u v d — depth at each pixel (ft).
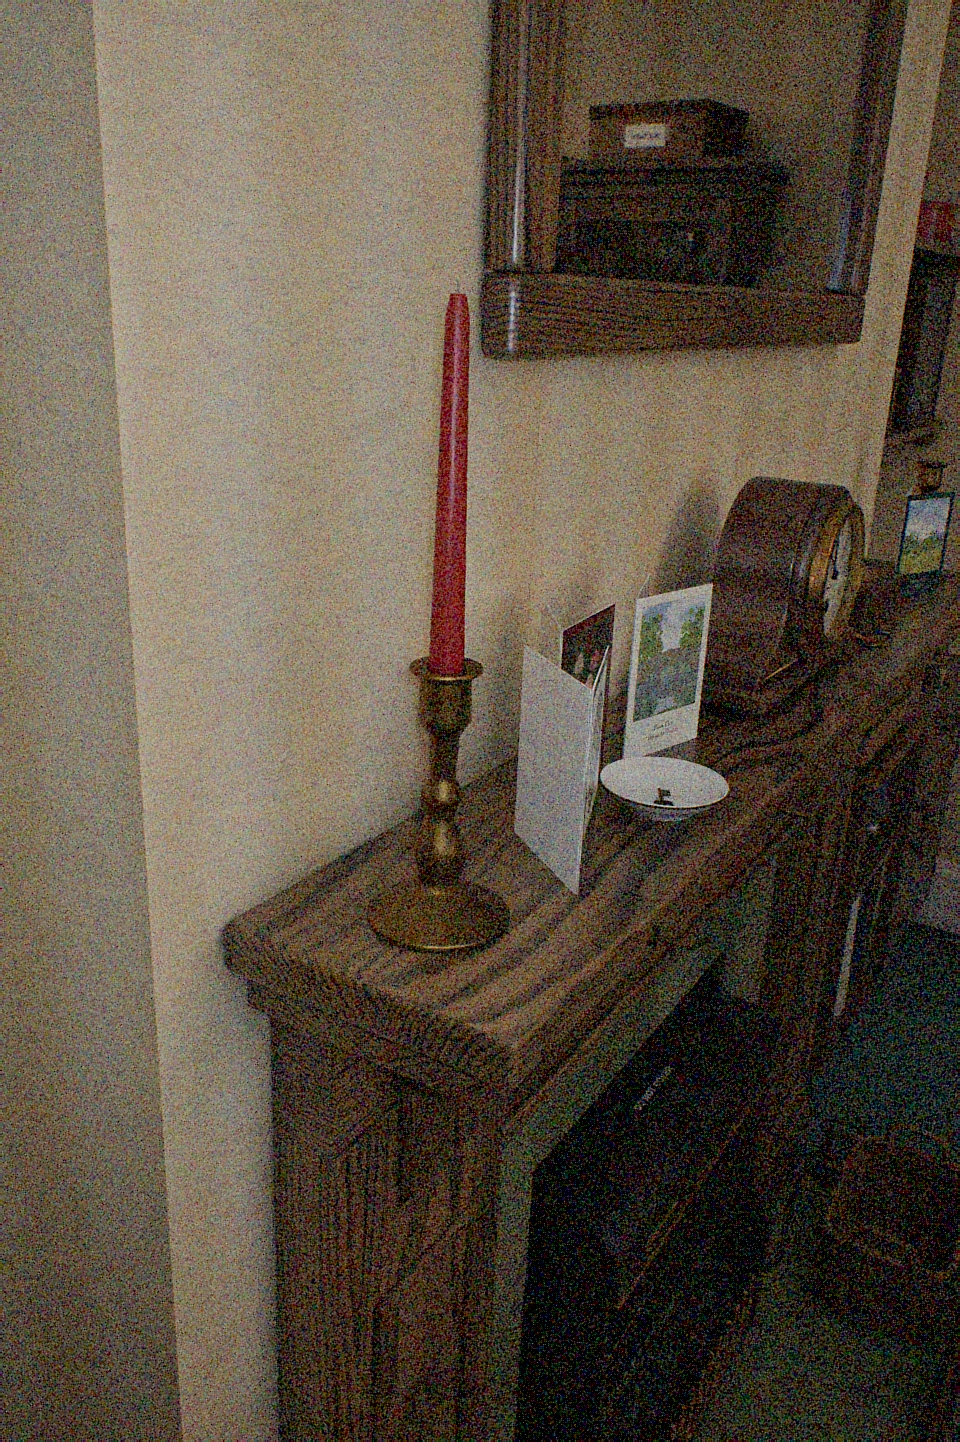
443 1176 3.187
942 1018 8.975
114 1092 2.528
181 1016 2.438
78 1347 2.923
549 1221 4.351
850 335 5.036
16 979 2.619
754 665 3.763
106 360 1.952
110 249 1.887
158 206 1.949
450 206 2.625
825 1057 7.662
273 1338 3.014
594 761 2.715
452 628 2.278
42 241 1.958
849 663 4.446
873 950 8.889
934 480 5.749
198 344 2.087
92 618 2.148
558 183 2.789
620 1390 4.753
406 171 2.470
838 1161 7.203
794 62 4.018
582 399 3.341
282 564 2.403
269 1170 2.834
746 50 3.668
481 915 2.460
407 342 2.598
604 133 3.040
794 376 4.853
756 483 4.004
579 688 2.527
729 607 3.932
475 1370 3.680
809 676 4.113
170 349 2.035
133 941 2.345
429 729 2.340
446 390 2.139
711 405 4.162
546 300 2.856
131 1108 2.509
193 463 2.137
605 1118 4.831
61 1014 2.558
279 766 2.535
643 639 3.311
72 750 2.285
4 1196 2.920
